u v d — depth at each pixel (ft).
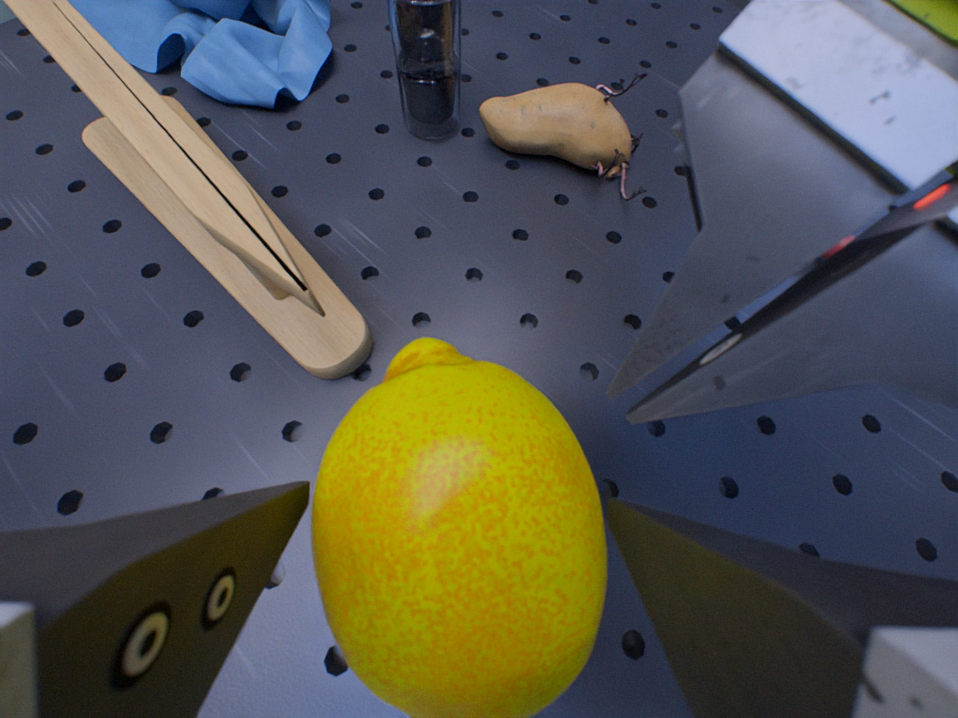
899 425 0.794
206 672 0.181
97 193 0.895
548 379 0.785
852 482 0.741
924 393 0.193
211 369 0.748
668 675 0.602
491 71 1.166
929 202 0.213
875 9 0.193
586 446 0.736
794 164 0.199
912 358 0.192
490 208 0.953
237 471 0.679
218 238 0.456
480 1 1.313
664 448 0.744
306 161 0.975
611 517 0.310
